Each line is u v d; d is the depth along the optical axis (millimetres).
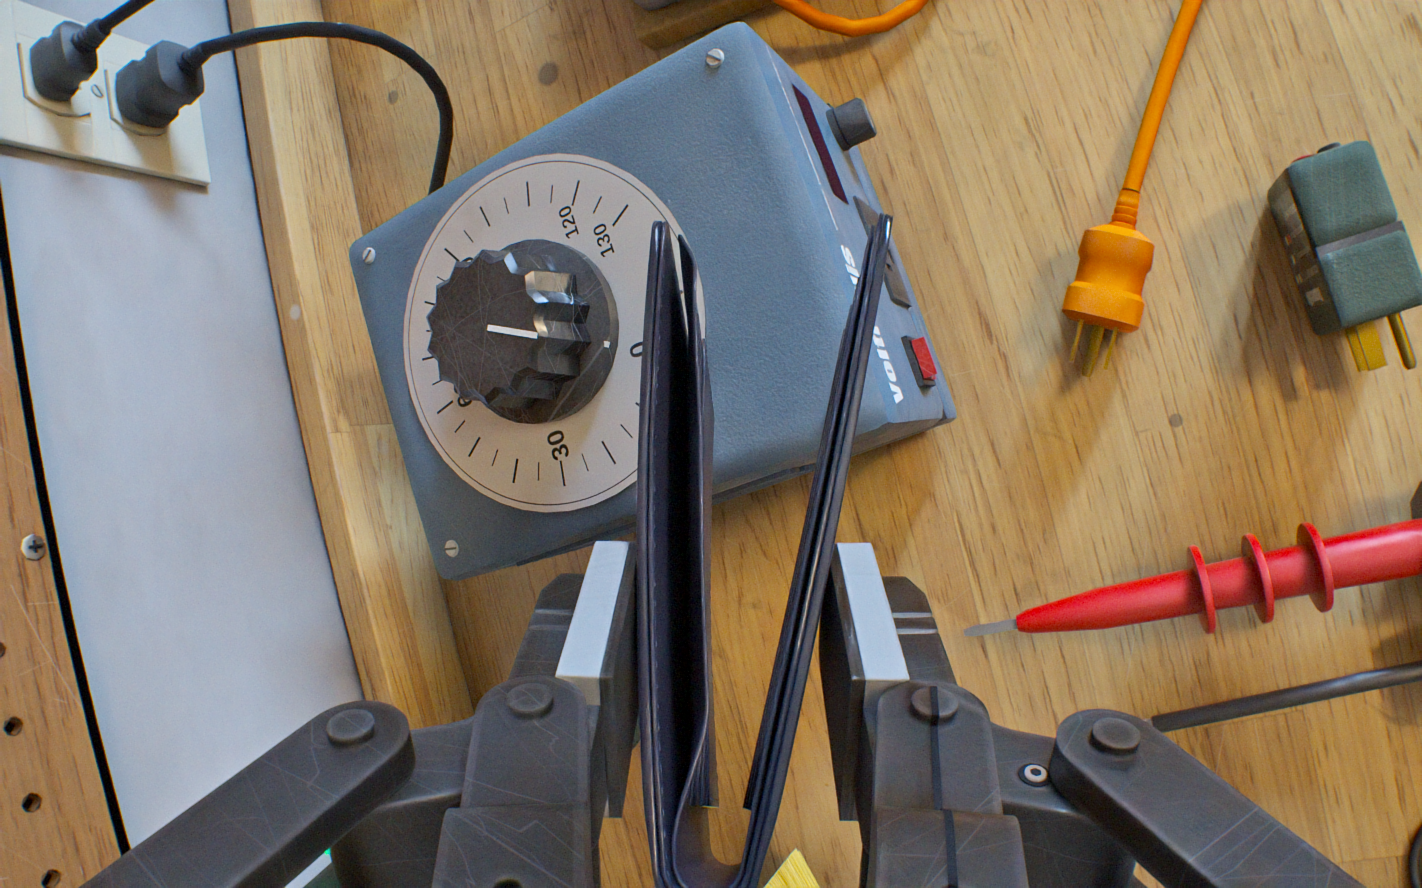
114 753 311
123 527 339
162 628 344
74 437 329
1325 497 306
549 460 290
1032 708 353
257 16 441
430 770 94
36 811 259
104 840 275
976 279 354
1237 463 318
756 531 398
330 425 428
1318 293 280
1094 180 333
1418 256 288
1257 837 75
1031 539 351
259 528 401
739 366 263
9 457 280
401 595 442
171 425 371
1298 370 307
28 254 327
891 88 363
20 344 292
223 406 399
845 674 109
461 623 467
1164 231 324
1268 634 316
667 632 141
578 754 89
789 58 380
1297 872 71
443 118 415
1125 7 324
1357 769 304
